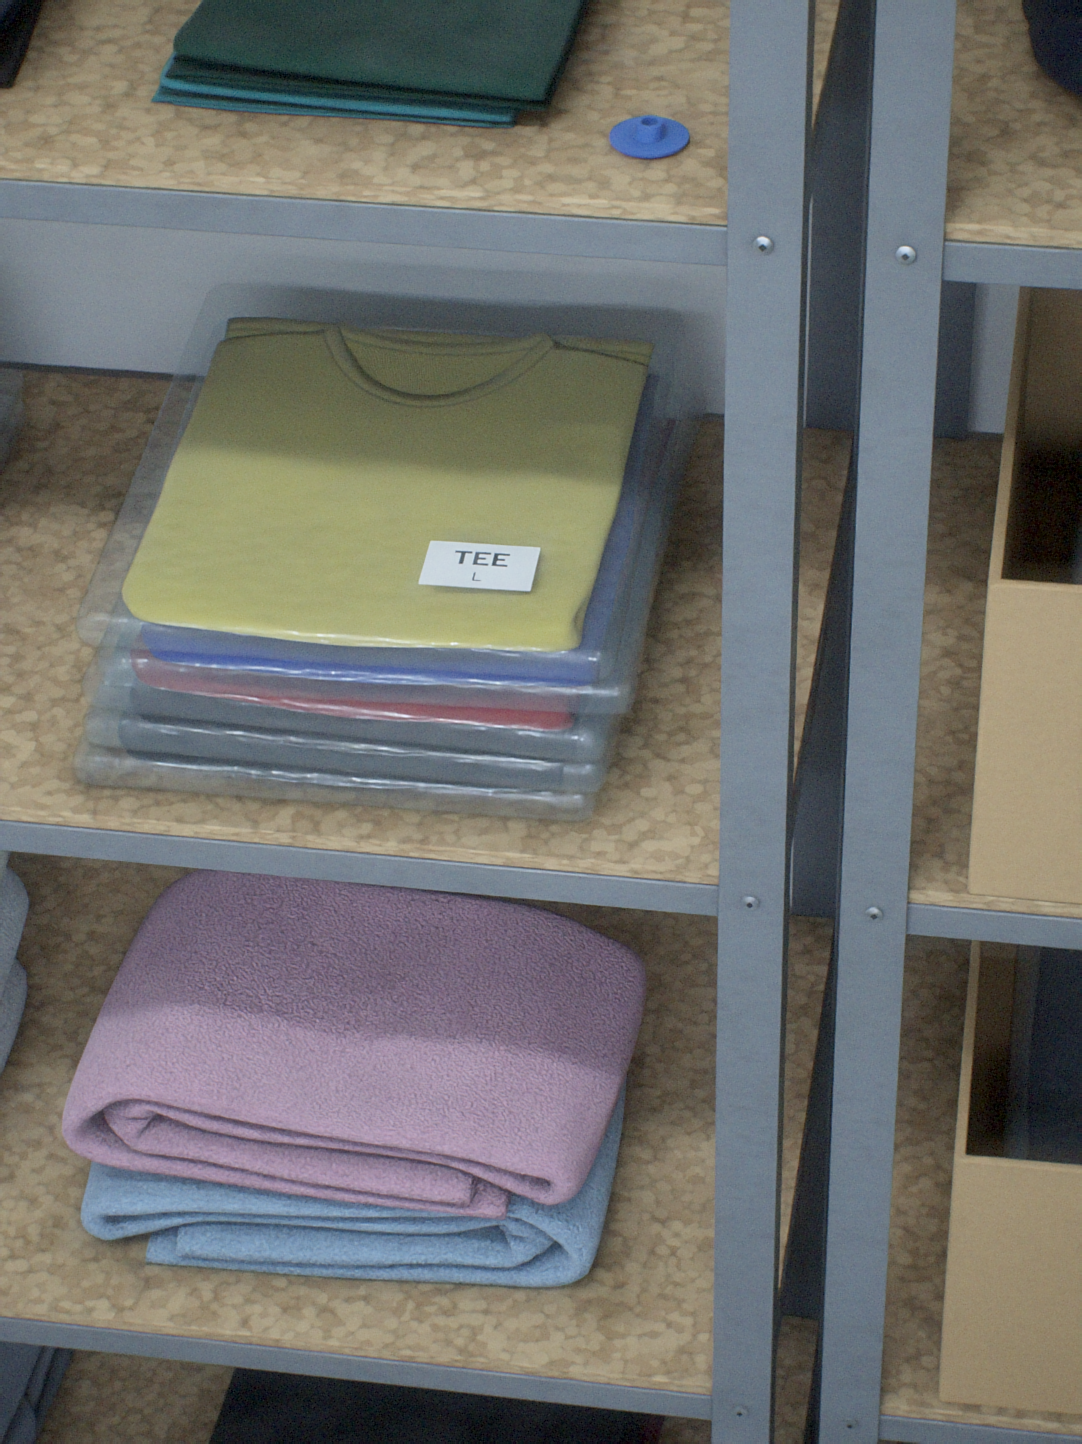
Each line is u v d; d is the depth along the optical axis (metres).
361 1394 2.441
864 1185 2.025
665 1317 2.196
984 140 1.710
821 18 1.813
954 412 2.223
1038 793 1.842
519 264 2.241
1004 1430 2.133
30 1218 2.273
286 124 1.737
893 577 1.769
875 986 1.933
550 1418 2.420
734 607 1.796
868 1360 2.111
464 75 1.712
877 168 1.634
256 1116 2.158
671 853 1.922
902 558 1.762
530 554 1.934
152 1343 2.210
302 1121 2.156
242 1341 2.197
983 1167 2.017
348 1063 2.199
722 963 1.941
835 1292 2.081
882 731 1.828
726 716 1.839
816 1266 2.698
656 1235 2.251
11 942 2.336
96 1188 2.237
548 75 1.713
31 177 1.715
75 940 2.483
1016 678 1.800
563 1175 2.146
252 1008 2.222
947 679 2.037
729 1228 2.064
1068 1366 2.104
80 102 1.759
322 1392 2.440
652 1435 2.542
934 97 1.608
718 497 2.186
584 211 1.677
